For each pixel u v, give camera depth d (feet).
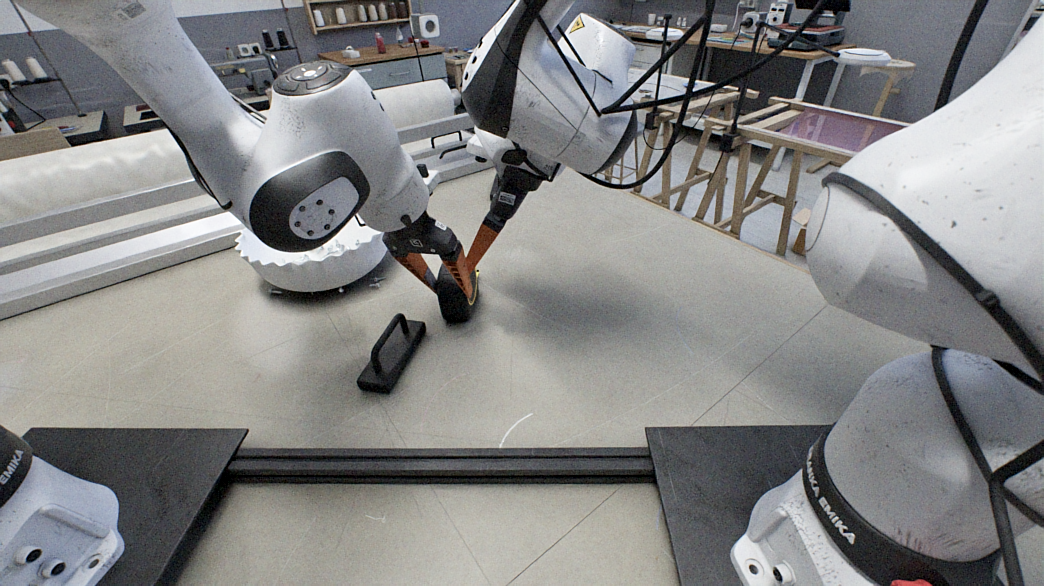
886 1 9.745
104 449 1.674
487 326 2.371
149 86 1.152
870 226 0.644
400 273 2.802
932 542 0.869
